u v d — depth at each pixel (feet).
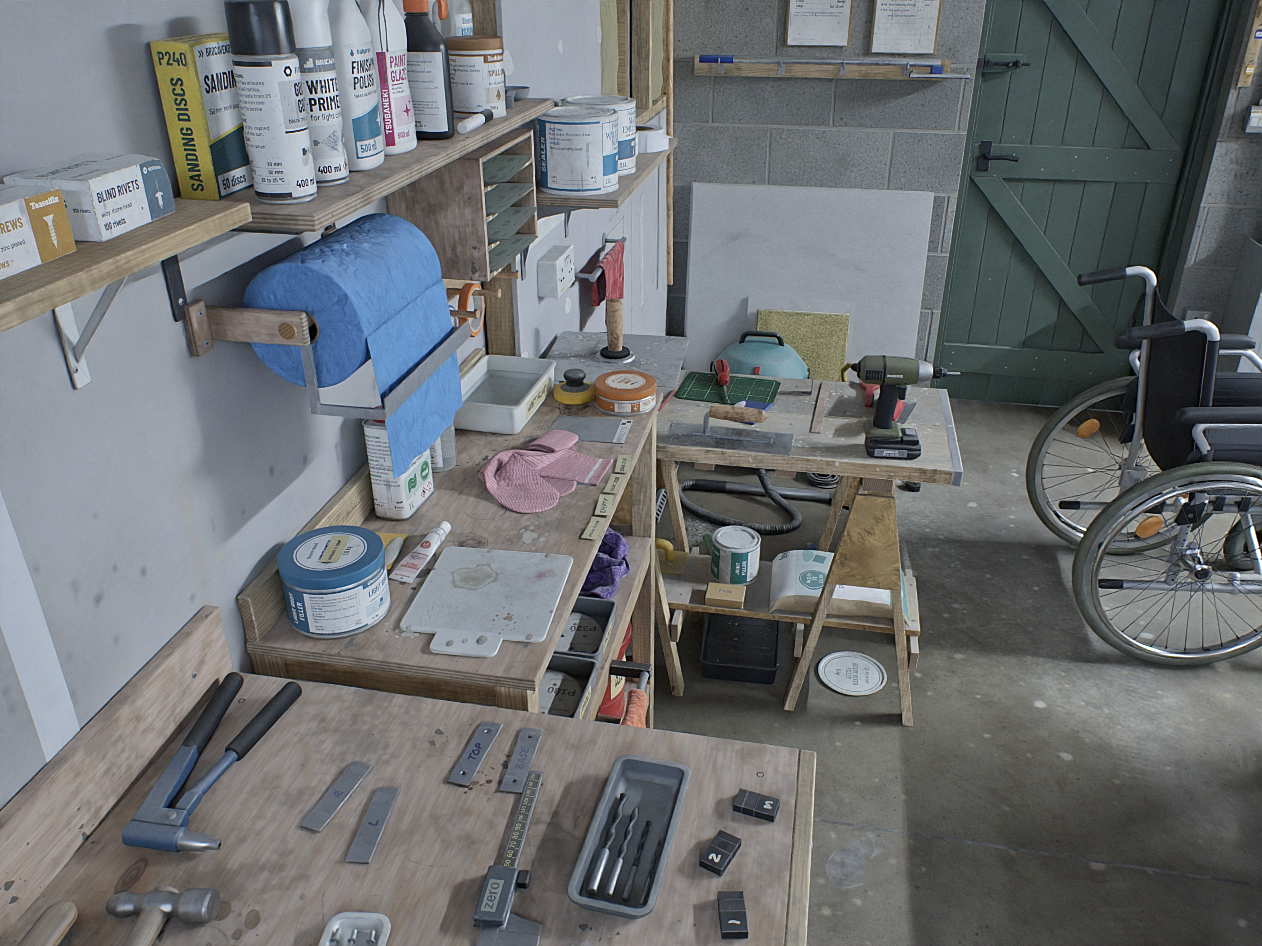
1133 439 9.647
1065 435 13.011
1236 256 11.932
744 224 12.695
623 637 6.419
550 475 5.648
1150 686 8.578
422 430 4.326
